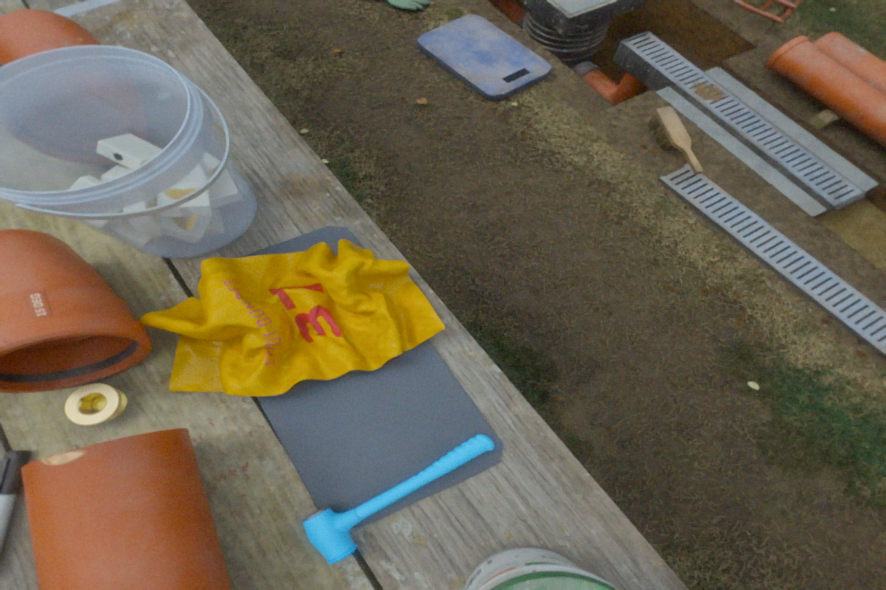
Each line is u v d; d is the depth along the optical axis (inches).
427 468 17.32
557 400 47.84
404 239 55.53
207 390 18.93
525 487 17.64
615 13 69.91
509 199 57.54
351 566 16.69
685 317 51.76
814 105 62.90
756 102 64.04
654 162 59.41
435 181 58.56
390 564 16.71
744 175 58.72
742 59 65.96
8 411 18.76
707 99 66.74
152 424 18.55
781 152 60.03
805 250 54.67
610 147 60.35
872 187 58.93
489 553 16.82
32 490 13.23
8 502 17.10
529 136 61.10
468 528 17.13
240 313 17.38
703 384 48.97
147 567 12.60
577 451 46.56
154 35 26.54
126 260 21.25
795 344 50.35
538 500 17.47
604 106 62.90
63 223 21.99
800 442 46.74
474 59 64.37
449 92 63.99
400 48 67.00
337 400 18.78
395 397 18.82
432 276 53.76
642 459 46.10
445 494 17.56
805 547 43.28
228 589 14.11
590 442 46.47
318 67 65.68
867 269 53.78
